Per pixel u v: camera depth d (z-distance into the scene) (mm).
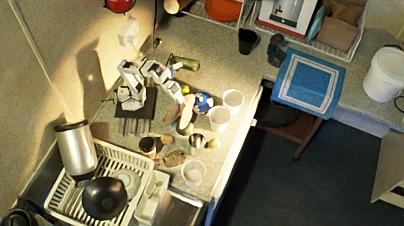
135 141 1419
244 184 2271
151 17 1651
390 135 2301
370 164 2352
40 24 938
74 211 1245
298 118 2150
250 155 2380
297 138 2115
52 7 959
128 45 1534
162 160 1378
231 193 2238
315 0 1493
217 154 1396
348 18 1650
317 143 2434
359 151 2404
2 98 899
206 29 1749
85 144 1180
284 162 2356
